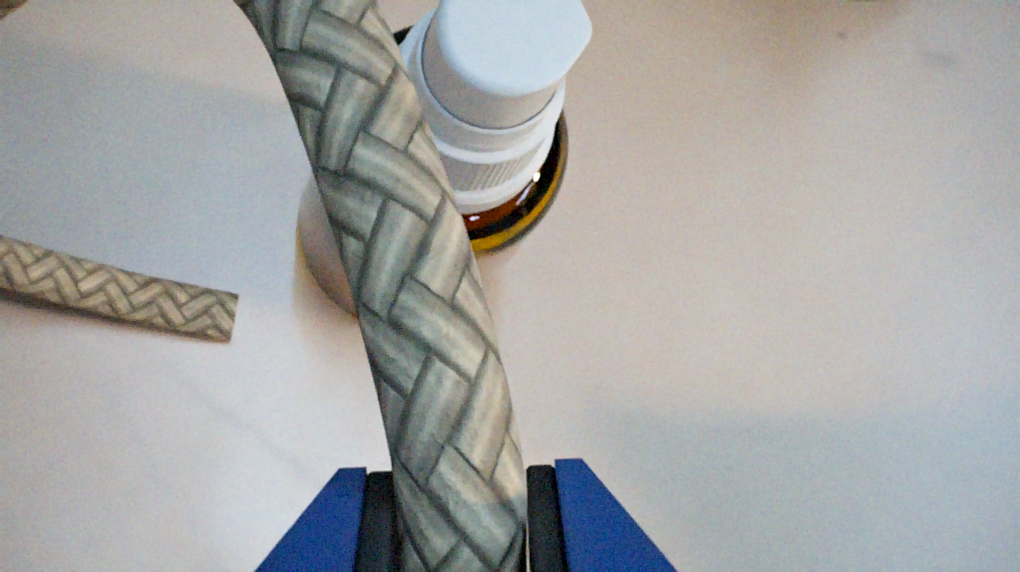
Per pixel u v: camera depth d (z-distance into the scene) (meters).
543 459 0.407
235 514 0.396
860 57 0.432
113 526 0.392
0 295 0.397
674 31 0.427
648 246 0.418
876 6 0.435
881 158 0.429
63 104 0.405
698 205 0.421
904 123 0.431
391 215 0.142
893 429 0.419
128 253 0.402
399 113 0.146
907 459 0.419
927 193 0.429
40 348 0.396
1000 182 0.432
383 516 0.142
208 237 0.405
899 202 0.428
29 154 0.402
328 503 0.143
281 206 0.408
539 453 0.407
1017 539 0.419
